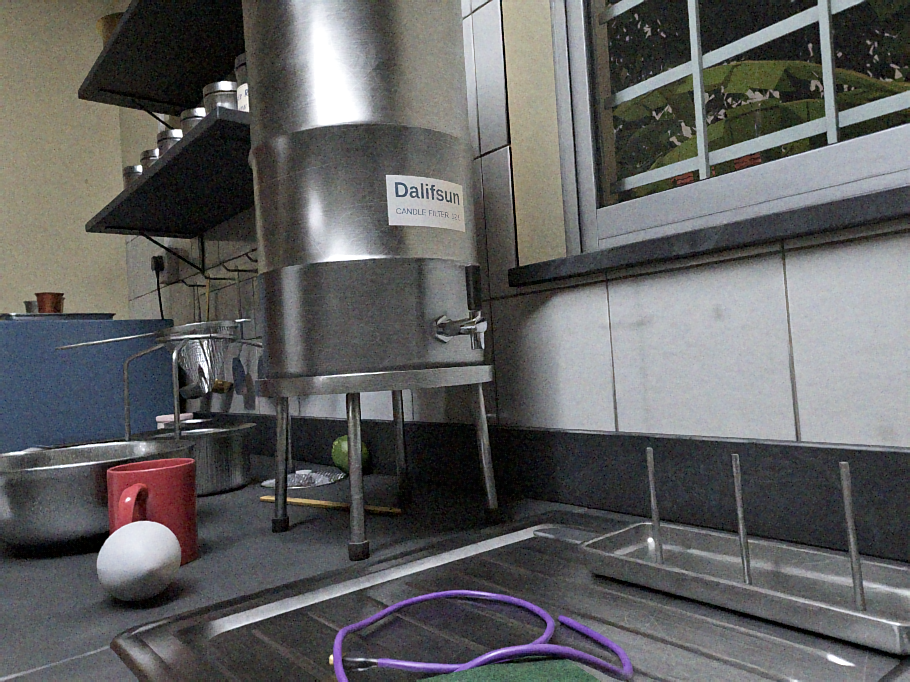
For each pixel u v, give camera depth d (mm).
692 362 715
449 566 625
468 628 480
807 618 436
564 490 834
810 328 623
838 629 422
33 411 1693
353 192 670
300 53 684
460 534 721
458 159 735
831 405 611
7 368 1667
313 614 522
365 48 678
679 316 726
